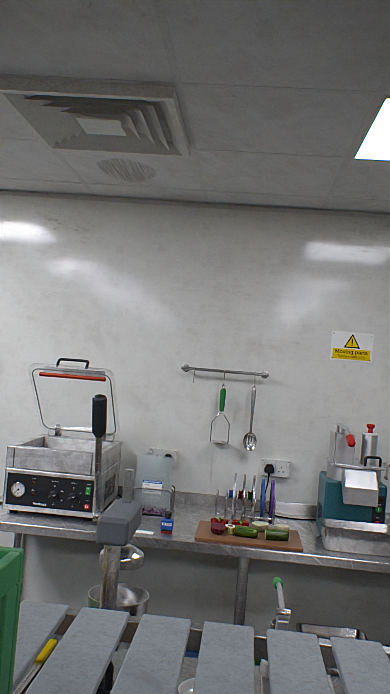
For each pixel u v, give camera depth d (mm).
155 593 3366
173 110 2073
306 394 3328
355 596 3281
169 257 3406
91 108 2217
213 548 2652
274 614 3312
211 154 2601
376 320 3308
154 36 1685
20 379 3456
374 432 3294
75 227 3453
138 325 3410
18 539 3367
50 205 3467
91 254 3442
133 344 3410
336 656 843
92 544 3401
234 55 1752
